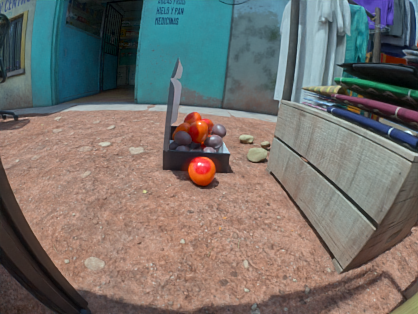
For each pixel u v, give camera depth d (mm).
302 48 700
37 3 1161
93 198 433
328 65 597
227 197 527
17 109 1702
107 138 876
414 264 214
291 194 513
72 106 1793
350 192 284
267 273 292
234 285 267
